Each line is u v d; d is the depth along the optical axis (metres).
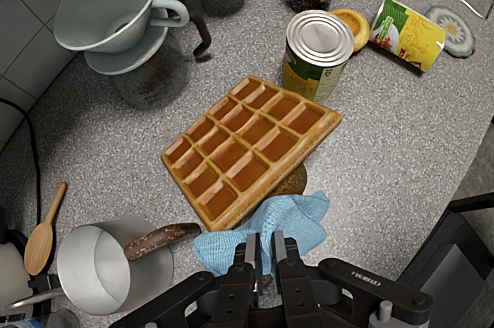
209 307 0.133
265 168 0.286
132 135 0.401
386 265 0.355
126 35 0.247
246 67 0.416
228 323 0.092
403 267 0.353
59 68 0.422
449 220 1.081
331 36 0.313
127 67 0.291
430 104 0.398
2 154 0.404
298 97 0.318
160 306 0.114
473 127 0.390
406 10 0.352
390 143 0.388
